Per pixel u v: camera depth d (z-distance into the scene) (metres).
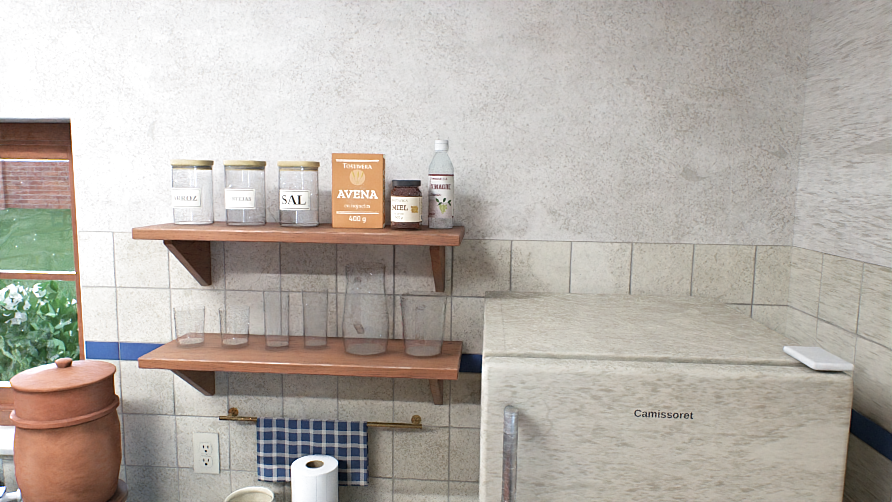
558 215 1.559
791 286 1.528
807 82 1.473
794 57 1.474
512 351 1.023
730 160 1.513
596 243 1.561
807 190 1.462
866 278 1.227
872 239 1.210
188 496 1.727
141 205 1.634
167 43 1.577
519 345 1.054
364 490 1.687
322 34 1.546
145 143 1.613
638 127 1.519
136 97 1.600
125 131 1.613
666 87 1.503
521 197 1.560
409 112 1.554
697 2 1.474
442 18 1.521
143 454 1.721
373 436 1.666
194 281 1.649
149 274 1.656
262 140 1.590
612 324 1.216
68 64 1.602
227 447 1.700
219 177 1.610
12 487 1.763
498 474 0.982
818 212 1.411
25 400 1.397
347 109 1.565
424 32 1.528
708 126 1.507
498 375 0.962
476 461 1.654
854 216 1.272
